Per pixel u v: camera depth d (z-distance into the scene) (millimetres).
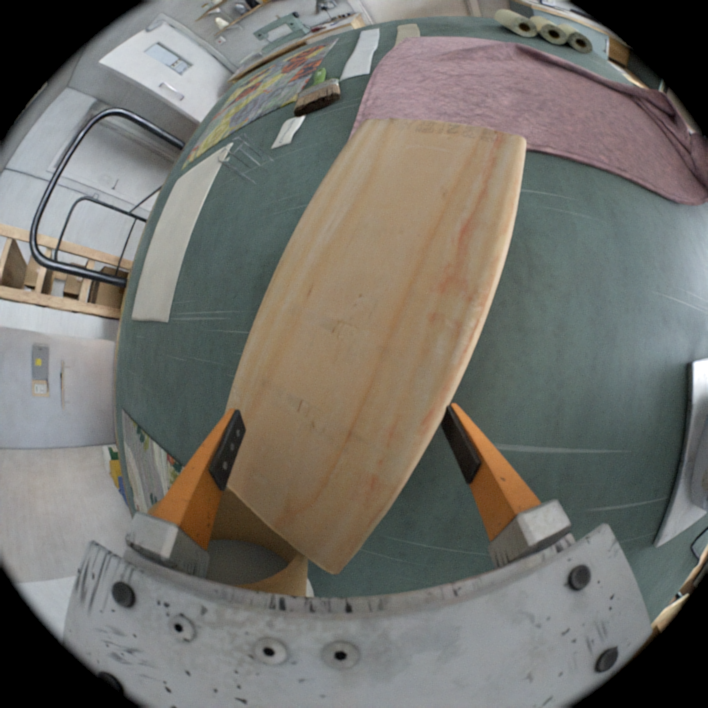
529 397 133
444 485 148
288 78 287
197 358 257
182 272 294
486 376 145
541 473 123
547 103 109
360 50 225
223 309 243
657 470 73
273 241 223
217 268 256
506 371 140
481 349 148
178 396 272
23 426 1010
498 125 138
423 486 154
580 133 101
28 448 1023
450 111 157
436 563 141
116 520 1283
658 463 74
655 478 73
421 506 153
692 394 57
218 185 291
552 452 122
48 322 635
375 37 218
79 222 1288
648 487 75
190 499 51
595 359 114
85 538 786
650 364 90
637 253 94
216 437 76
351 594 163
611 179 97
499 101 135
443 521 145
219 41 656
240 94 370
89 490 1397
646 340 93
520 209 139
